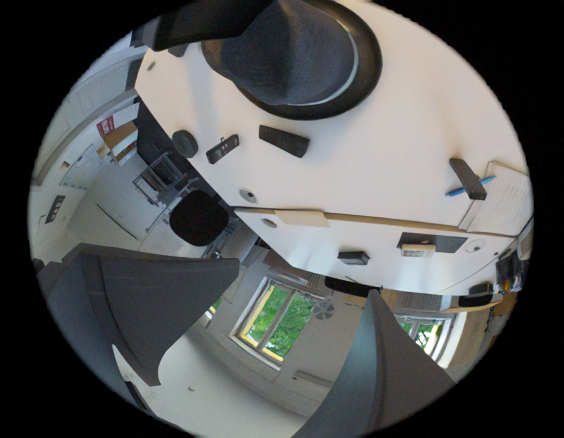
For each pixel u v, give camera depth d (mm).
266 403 755
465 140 65
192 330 2623
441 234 223
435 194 179
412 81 62
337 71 79
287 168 332
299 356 1721
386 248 397
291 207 468
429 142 121
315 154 265
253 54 67
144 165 2797
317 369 1397
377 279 670
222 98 211
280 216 528
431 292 505
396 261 430
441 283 376
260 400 825
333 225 434
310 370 1418
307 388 1021
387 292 1685
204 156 423
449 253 239
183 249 2082
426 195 195
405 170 189
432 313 1157
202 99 220
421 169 166
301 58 57
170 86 182
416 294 1561
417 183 191
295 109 194
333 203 363
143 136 1723
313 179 326
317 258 765
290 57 57
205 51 50
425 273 390
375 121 153
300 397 919
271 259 1929
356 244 464
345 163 250
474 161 71
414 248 289
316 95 112
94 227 1664
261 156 331
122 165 2202
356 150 215
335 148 233
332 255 639
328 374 1241
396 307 1678
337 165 263
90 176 1181
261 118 235
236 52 61
